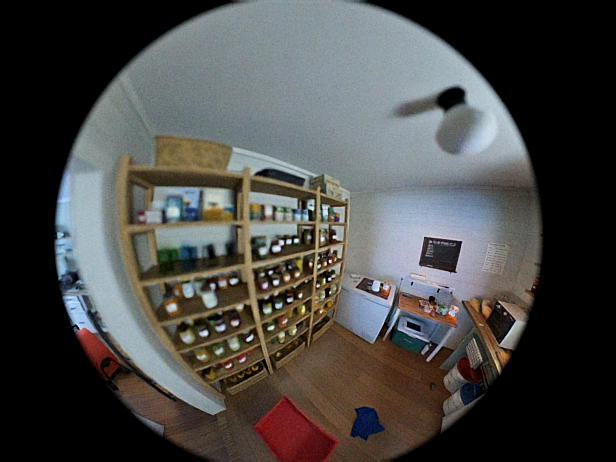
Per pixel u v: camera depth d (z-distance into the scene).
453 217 0.765
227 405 0.399
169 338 0.311
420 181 0.923
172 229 0.504
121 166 0.146
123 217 0.191
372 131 0.470
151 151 0.311
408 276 1.252
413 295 1.135
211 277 0.626
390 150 0.596
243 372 0.698
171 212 0.352
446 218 0.837
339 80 0.223
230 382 0.583
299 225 1.143
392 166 0.803
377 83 0.195
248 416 0.351
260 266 0.969
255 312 0.661
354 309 1.379
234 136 0.546
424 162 0.584
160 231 0.452
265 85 0.252
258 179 0.579
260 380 0.732
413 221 1.185
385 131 0.439
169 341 0.299
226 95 0.261
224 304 0.547
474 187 0.502
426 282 0.981
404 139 0.446
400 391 0.428
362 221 1.820
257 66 0.169
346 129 0.501
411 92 0.173
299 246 1.094
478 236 0.529
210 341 0.458
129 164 0.173
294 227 1.173
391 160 0.716
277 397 0.573
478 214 0.514
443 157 0.431
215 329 0.555
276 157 0.874
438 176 0.686
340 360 0.983
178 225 0.358
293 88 0.275
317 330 1.368
